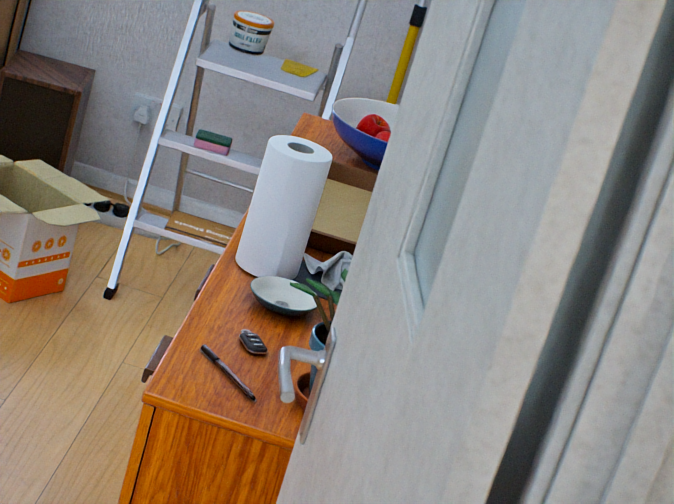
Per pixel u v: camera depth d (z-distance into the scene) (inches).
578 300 59.42
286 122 192.82
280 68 174.31
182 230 171.49
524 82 53.98
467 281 55.26
